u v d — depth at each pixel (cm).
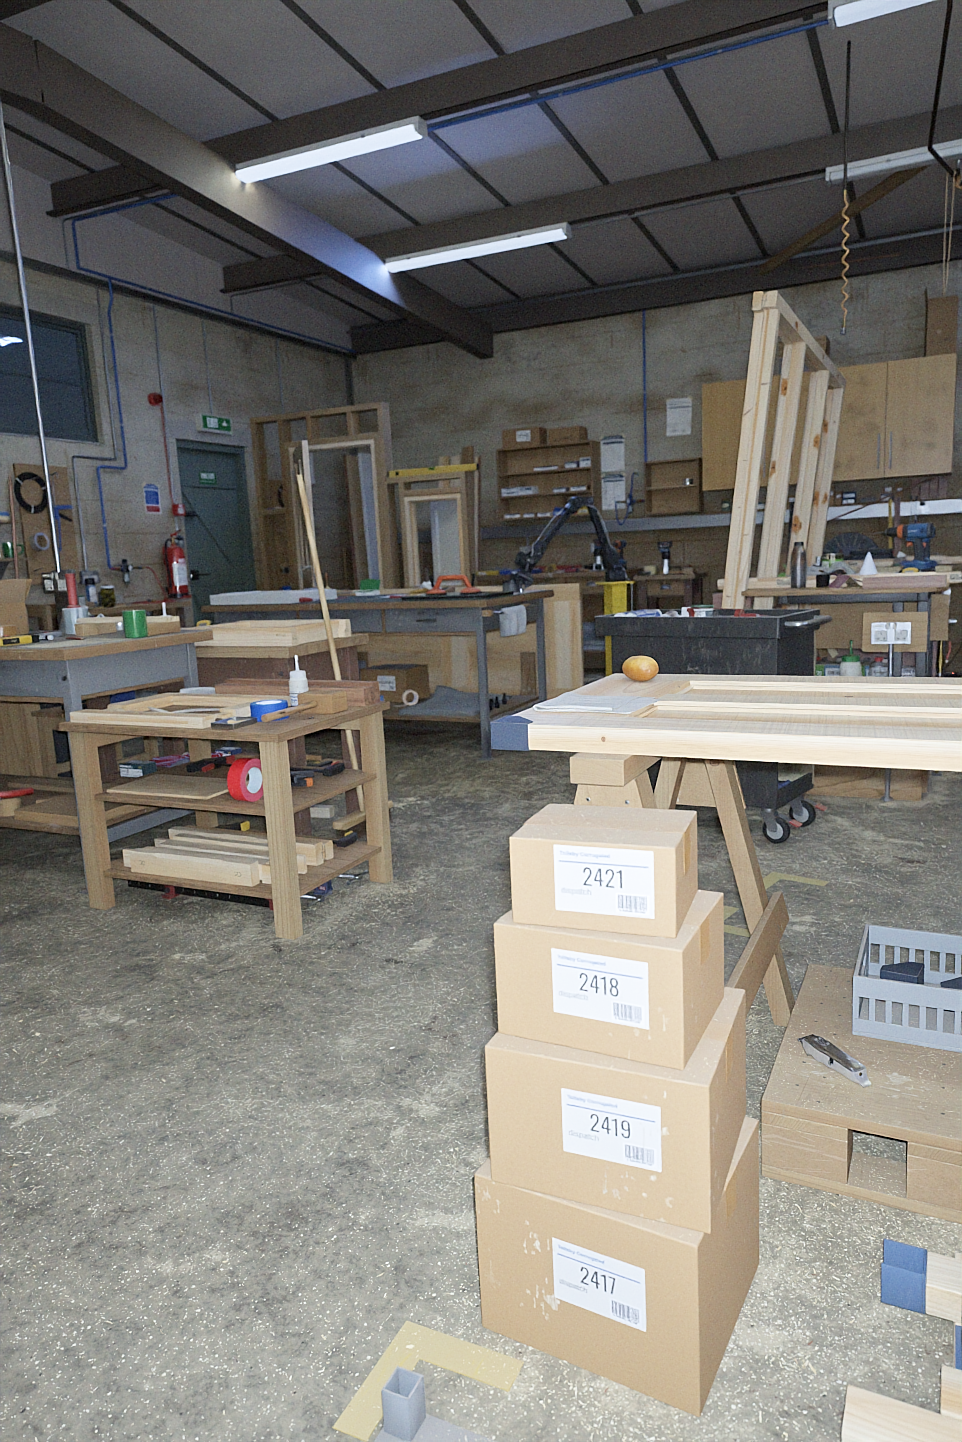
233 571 819.9
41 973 269.8
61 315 647.0
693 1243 120.6
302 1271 152.4
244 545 829.5
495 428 900.6
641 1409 125.8
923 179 649.2
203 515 785.6
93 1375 135.3
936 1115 161.2
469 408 908.3
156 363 723.5
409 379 929.7
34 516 628.6
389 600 537.0
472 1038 222.1
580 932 126.4
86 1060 220.8
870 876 316.2
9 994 257.5
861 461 743.4
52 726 441.3
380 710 319.4
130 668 345.9
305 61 503.5
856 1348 133.8
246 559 831.2
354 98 535.9
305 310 882.9
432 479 755.0
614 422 851.8
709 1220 121.7
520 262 783.6
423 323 777.3
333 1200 168.7
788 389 479.4
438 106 516.2
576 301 847.6
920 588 382.0
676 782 223.2
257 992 251.1
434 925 290.7
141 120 502.2
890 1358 132.1
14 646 330.7
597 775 160.4
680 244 751.3
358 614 540.8
